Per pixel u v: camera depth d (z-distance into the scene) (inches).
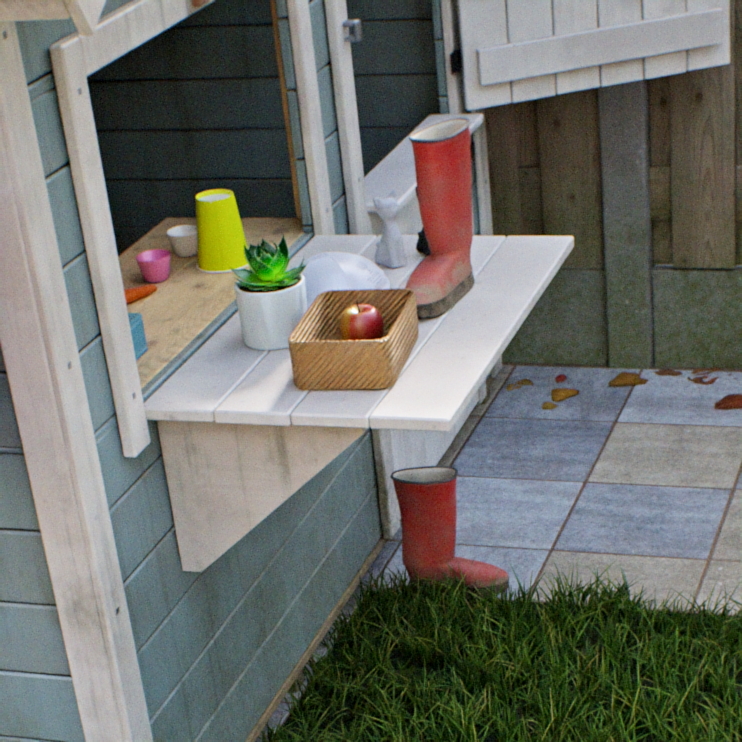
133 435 96.59
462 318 104.65
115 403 95.73
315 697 123.68
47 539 94.41
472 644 129.05
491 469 152.95
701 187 159.25
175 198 165.91
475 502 148.00
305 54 115.19
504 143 162.67
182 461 101.55
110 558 95.68
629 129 157.58
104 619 95.93
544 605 128.98
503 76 144.49
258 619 117.09
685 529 140.48
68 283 90.48
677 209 160.88
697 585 132.91
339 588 131.01
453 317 104.93
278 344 103.02
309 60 115.89
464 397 95.05
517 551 140.03
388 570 139.45
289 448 98.99
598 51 145.79
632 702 117.02
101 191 91.26
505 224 166.46
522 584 135.50
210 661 110.41
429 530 132.50
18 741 103.12
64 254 89.90
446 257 105.99
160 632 103.48
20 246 86.06
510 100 146.34
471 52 143.61
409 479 132.73
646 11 146.18
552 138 161.10
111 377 94.99
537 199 165.02
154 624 102.63
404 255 115.15
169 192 165.79
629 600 130.02
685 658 122.29
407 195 129.29
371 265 109.91
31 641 99.03
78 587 95.38
